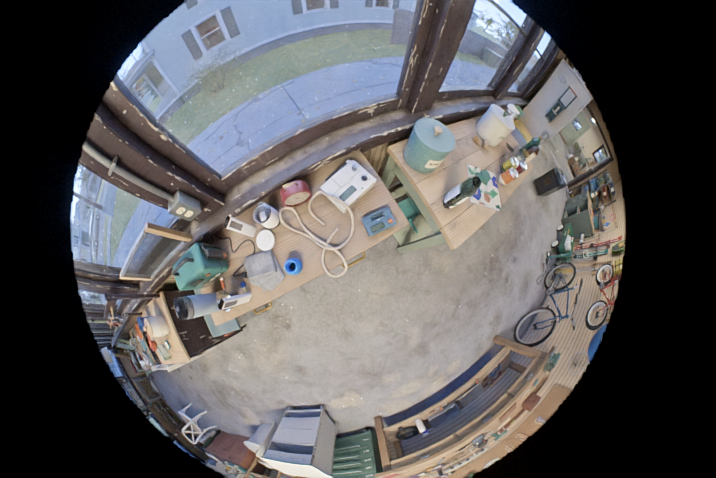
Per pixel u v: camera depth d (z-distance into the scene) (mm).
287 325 1305
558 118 529
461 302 1328
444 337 1259
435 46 296
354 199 598
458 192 521
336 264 600
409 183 769
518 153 734
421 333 1280
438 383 1132
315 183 664
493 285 1347
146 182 218
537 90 713
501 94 687
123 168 125
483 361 1147
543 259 1371
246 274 582
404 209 1388
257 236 607
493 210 642
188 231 544
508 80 523
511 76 471
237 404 1013
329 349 1261
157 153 225
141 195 230
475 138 701
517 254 1407
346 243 607
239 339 1252
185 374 1022
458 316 1299
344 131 626
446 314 1310
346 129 629
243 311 557
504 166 653
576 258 930
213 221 552
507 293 1316
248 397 1069
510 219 1498
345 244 607
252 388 1113
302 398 1118
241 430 836
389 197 651
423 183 665
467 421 604
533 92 763
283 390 1135
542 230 1463
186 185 358
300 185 550
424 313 1321
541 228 1470
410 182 699
